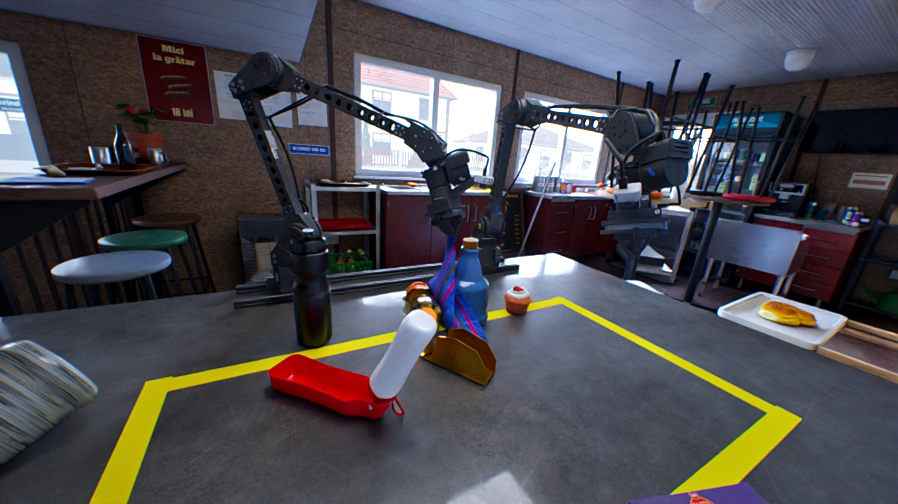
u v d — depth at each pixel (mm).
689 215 3413
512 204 3649
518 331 798
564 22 2516
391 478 413
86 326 682
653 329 858
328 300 664
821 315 1137
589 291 1090
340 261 2627
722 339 830
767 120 3222
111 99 1909
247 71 718
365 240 2959
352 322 782
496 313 883
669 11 2209
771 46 2632
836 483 446
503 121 955
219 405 506
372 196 2786
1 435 358
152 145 1908
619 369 674
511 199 3638
